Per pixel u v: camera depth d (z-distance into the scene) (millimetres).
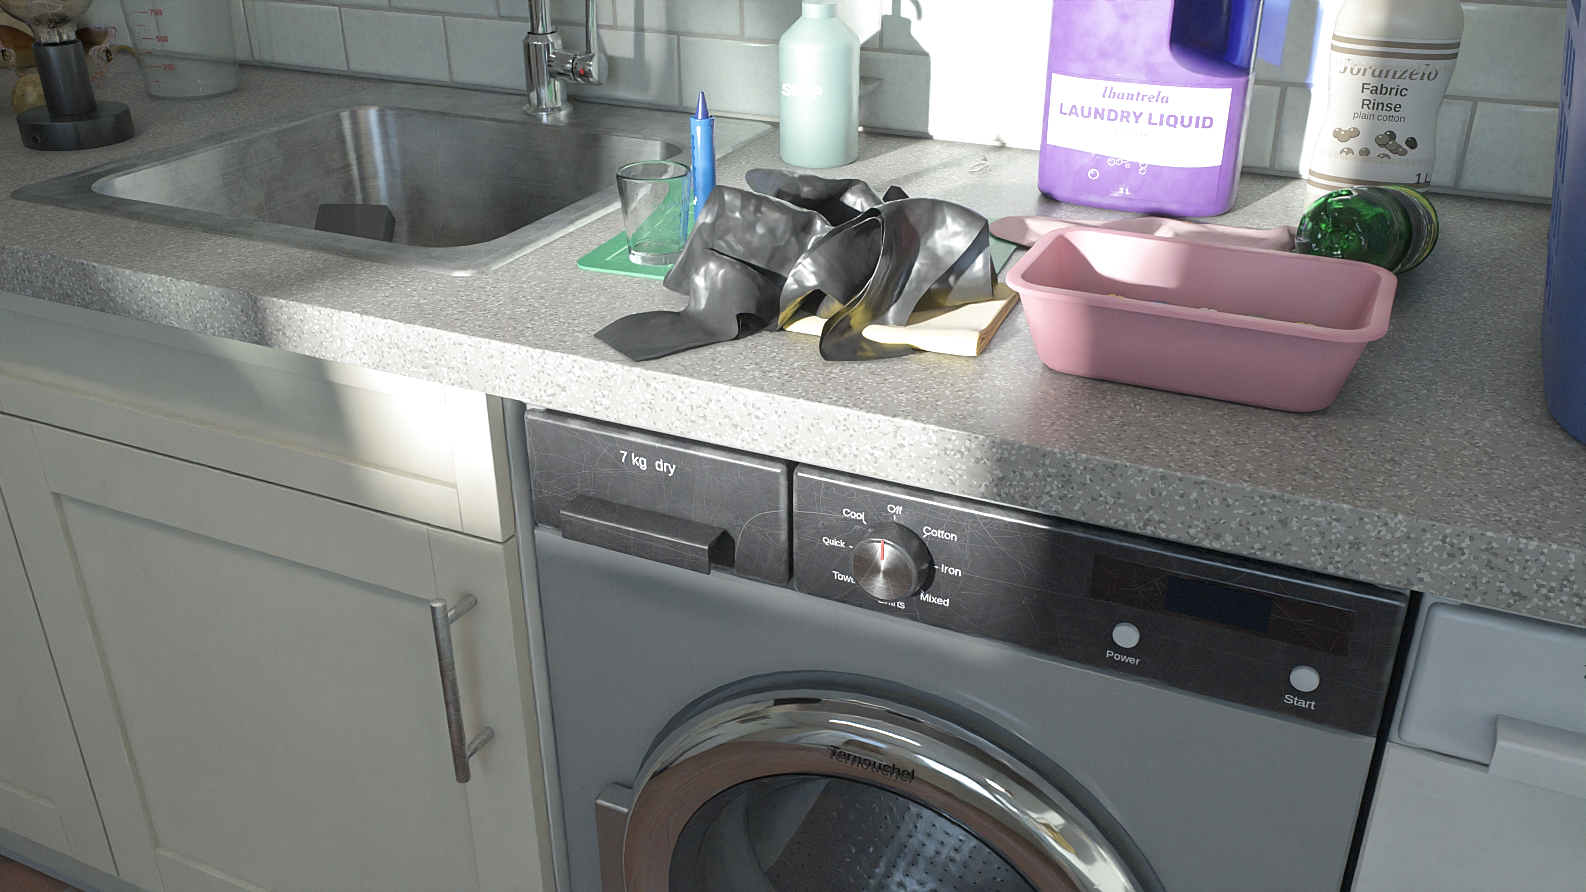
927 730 902
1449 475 698
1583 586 636
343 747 1208
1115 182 1102
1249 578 780
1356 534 673
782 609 948
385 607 1101
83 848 1484
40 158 1275
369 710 1168
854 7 1310
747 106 1403
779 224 877
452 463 998
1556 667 725
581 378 847
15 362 1179
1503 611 729
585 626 1041
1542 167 1115
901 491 862
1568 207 700
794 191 907
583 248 1033
